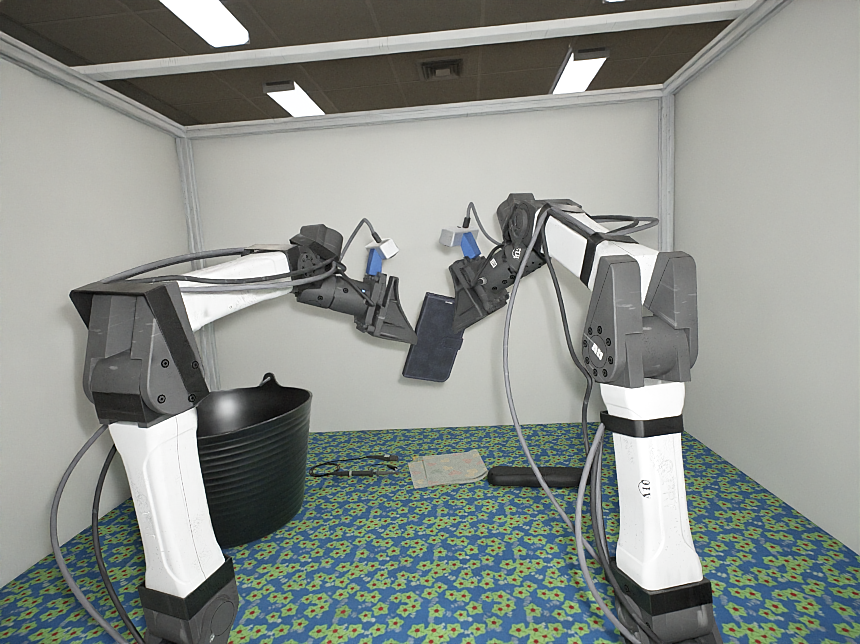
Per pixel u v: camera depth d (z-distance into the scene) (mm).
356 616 633
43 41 2589
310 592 686
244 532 804
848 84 670
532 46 3042
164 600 466
